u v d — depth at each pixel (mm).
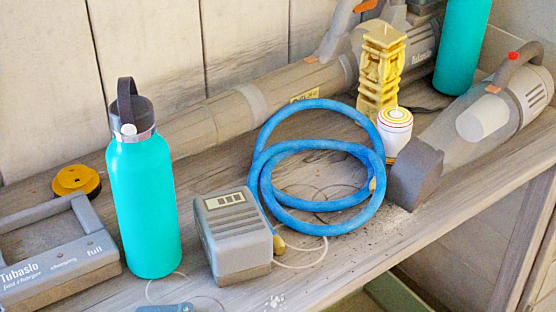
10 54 874
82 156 1035
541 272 1397
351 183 983
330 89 1073
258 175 955
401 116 982
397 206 943
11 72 888
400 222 916
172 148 917
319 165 1018
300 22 1180
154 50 1015
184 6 1006
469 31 1088
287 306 796
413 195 920
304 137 1076
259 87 1003
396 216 926
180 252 836
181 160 1025
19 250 827
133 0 946
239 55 1130
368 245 880
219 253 772
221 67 1119
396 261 881
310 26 1201
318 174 1000
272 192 930
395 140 985
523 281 1357
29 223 862
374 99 1048
